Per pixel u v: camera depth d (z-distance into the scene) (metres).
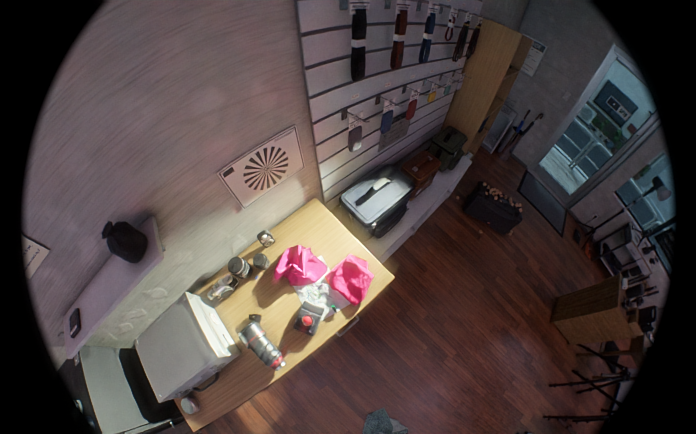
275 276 0.808
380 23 0.486
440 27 0.632
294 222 0.942
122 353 0.450
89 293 0.285
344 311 0.757
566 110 1.343
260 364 0.642
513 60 1.137
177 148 0.386
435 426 1.004
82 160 0.191
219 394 0.556
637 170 0.815
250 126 0.512
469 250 1.716
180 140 0.380
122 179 0.301
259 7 0.277
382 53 0.591
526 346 1.238
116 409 0.245
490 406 1.023
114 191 0.295
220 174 0.537
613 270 1.280
